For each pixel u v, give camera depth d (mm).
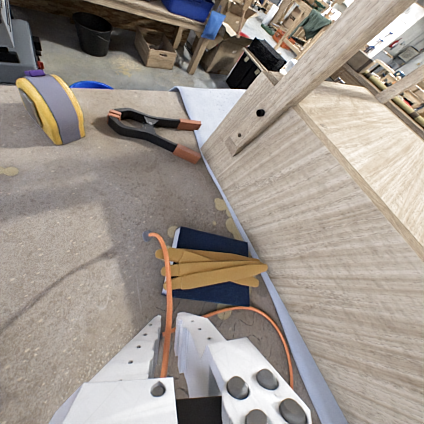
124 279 194
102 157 257
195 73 2229
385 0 116
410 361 150
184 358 92
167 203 260
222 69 2429
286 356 218
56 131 219
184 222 255
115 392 52
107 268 193
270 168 224
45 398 137
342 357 195
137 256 210
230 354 64
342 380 199
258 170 239
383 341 162
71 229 198
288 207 214
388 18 124
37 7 1561
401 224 150
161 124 327
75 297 172
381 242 151
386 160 221
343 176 164
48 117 201
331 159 169
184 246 215
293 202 207
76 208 211
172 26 2183
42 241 183
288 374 209
